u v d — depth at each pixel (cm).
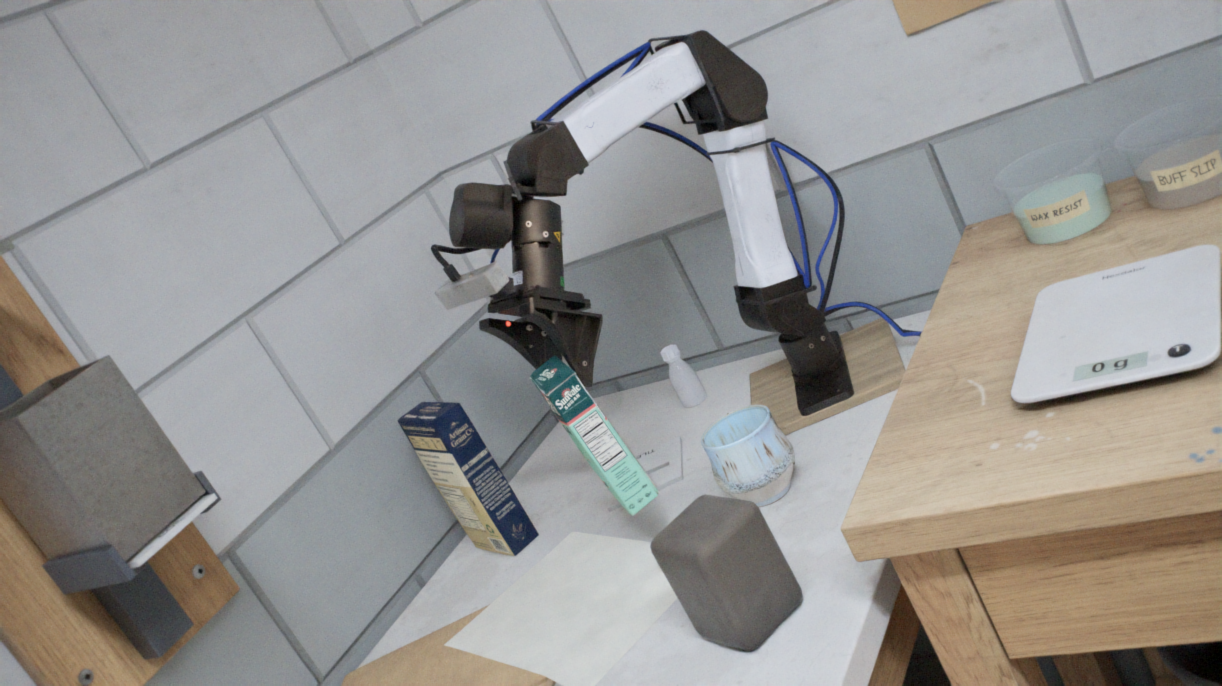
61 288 123.3
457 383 169.5
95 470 104.5
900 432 107.8
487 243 126.0
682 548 103.9
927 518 94.0
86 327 124.6
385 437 155.7
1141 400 93.8
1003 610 98.3
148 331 130.5
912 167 147.5
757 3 144.7
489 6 159.8
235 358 139.2
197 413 133.2
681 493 141.2
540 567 140.9
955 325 122.4
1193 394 91.1
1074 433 94.1
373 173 165.5
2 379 110.5
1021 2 132.5
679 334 175.1
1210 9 125.4
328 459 147.2
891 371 140.4
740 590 104.0
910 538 95.7
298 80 157.9
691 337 174.5
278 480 140.1
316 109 159.4
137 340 129.2
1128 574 91.7
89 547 105.9
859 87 145.0
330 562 143.5
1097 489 86.6
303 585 139.5
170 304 133.6
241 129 148.0
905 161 147.4
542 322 123.2
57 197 125.4
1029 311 117.2
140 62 138.0
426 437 145.1
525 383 182.1
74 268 125.1
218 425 135.1
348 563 145.8
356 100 166.2
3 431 101.8
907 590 101.2
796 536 120.1
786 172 139.6
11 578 109.9
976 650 101.5
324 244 154.9
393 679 132.1
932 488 96.8
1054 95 136.5
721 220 162.3
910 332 145.1
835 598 107.3
